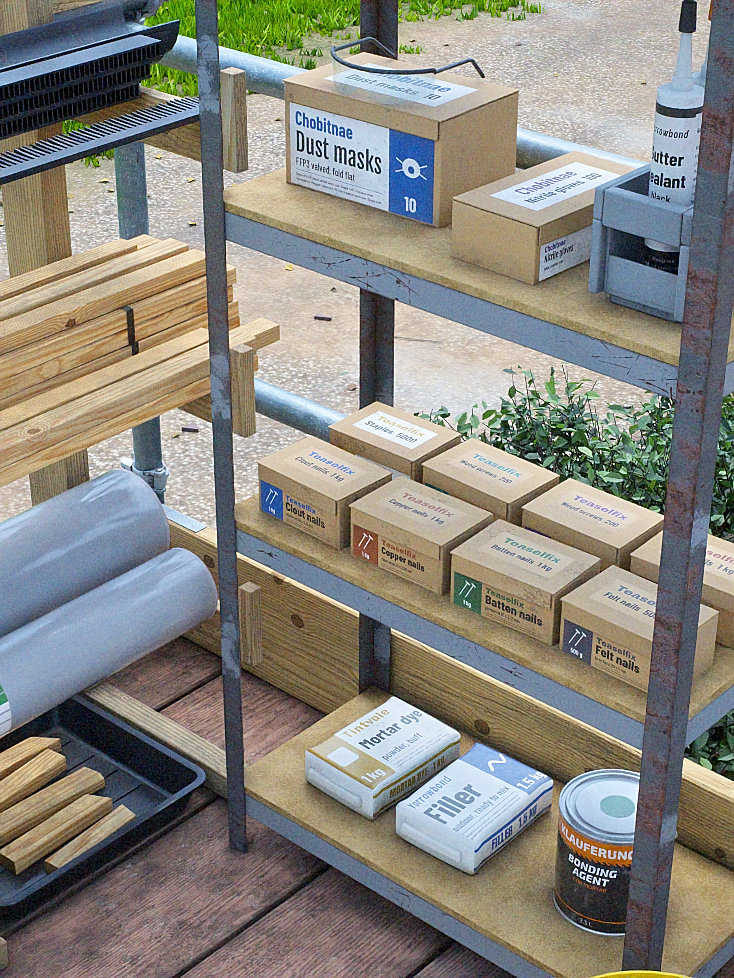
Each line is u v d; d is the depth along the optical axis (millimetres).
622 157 2246
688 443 1908
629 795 2432
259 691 3103
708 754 4574
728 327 1859
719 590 2189
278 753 2760
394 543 2332
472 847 2498
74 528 2688
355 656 2934
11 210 2665
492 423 5787
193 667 3163
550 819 2631
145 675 3142
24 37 2468
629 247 1994
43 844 2723
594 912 2412
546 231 2012
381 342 2620
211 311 2342
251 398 2554
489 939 2439
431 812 2549
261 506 2488
